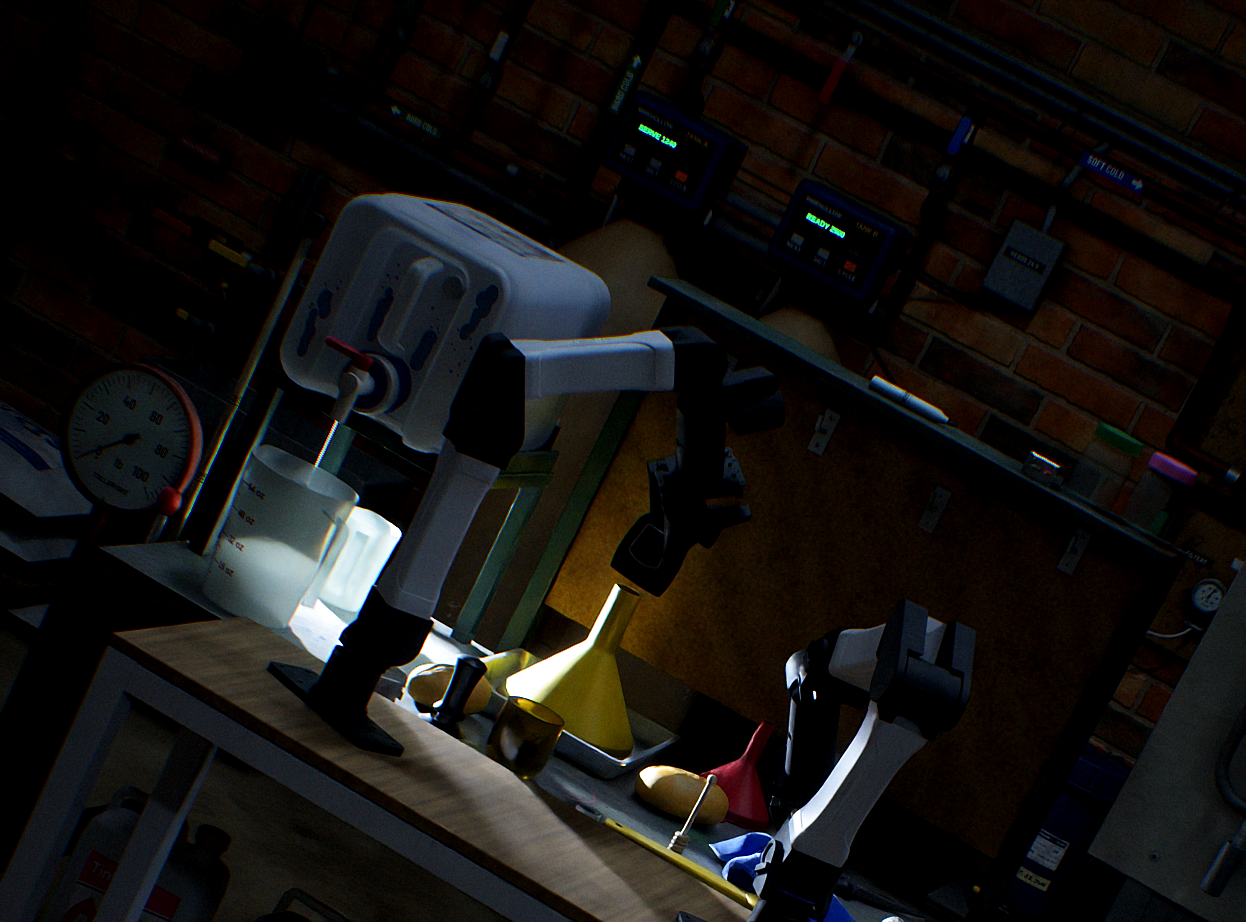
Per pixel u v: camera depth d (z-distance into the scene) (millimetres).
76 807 3778
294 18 6690
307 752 3667
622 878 3771
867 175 6387
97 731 3740
